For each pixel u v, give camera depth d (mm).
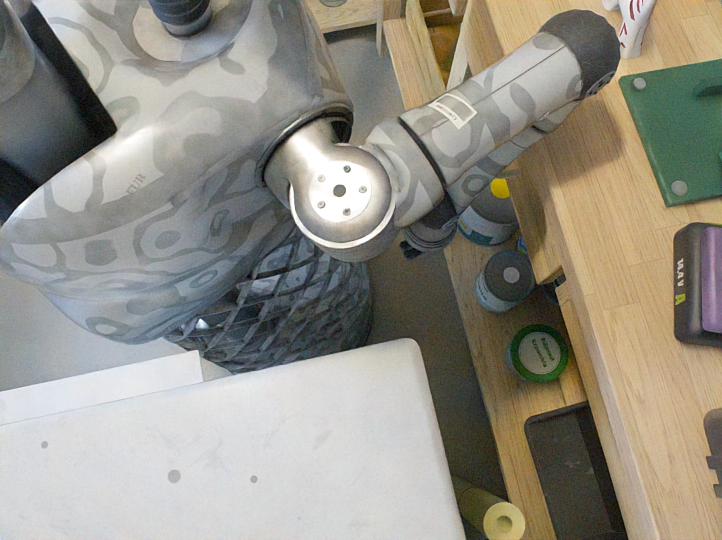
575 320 674
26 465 554
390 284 1473
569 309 685
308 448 558
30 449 558
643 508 524
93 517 542
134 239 430
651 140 594
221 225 502
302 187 443
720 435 501
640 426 532
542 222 658
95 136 446
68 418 567
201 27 450
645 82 607
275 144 447
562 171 598
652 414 535
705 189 580
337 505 544
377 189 434
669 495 516
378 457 555
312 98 441
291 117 436
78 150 430
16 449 558
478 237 1282
